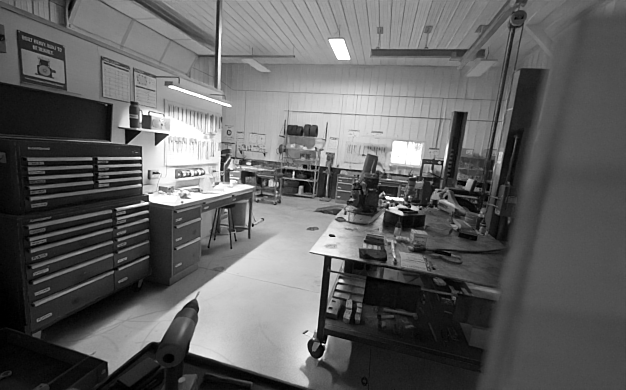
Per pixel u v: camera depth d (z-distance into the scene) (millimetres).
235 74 9246
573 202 68
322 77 8544
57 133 2212
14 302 1786
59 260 1932
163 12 5915
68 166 1922
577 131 66
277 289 2974
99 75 2497
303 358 2025
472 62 7218
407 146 8212
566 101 66
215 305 2583
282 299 2787
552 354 74
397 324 2068
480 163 7774
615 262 67
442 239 2340
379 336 1912
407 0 4656
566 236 69
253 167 8865
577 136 66
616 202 66
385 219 2762
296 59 8248
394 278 2815
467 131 7730
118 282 2412
